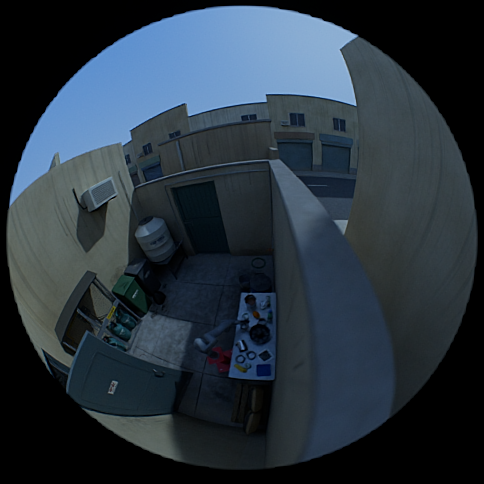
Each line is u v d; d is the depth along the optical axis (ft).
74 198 4.498
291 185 3.524
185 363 5.961
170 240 11.118
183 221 11.831
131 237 9.992
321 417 0.268
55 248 3.197
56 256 3.231
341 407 0.277
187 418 2.608
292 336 1.960
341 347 0.685
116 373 1.683
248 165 8.428
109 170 7.045
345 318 0.862
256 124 10.664
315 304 1.041
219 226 11.885
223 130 11.289
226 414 3.304
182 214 11.437
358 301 0.939
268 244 12.013
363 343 0.633
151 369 3.041
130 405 1.243
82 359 0.911
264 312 5.884
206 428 2.006
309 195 2.877
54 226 3.127
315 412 0.328
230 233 11.784
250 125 10.785
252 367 3.948
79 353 0.931
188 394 4.258
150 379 2.774
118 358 2.035
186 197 10.553
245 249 12.632
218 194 9.861
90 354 1.242
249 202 9.981
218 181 9.280
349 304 0.948
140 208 10.995
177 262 13.416
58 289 2.964
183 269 12.556
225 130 11.279
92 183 5.772
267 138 11.394
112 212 7.948
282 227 3.963
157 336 7.349
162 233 10.058
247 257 12.892
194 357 6.329
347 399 0.314
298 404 0.751
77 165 4.112
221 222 11.503
